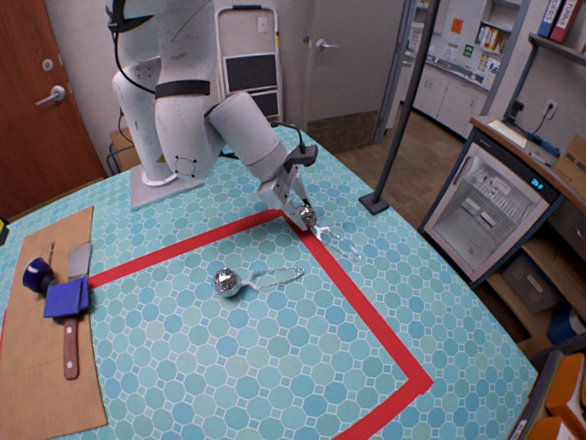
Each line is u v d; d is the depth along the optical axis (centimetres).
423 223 144.8
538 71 76.7
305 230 51.0
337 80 155.9
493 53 208.9
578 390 28.0
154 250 44.9
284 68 159.0
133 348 30.9
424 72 280.5
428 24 26.0
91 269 39.7
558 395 32.7
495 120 94.0
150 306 36.6
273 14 123.5
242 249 46.8
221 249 46.5
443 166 222.6
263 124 34.4
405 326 36.8
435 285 42.5
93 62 88.8
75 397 22.1
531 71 80.6
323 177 64.2
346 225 52.7
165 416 24.5
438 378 29.8
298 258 46.1
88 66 88.4
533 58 74.8
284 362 32.6
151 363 29.8
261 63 138.8
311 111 164.3
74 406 21.0
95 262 41.0
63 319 30.7
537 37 57.5
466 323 36.4
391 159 46.8
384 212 56.3
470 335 34.6
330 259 46.3
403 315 38.3
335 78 153.7
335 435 24.8
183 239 47.4
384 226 53.1
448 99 267.0
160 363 30.1
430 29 26.4
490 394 26.0
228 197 56.8
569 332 63.7
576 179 54.4
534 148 78.7
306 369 32.0
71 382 23.5
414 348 33.9
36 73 58.9
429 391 28.4
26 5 37.5
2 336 24.0
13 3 33.5
